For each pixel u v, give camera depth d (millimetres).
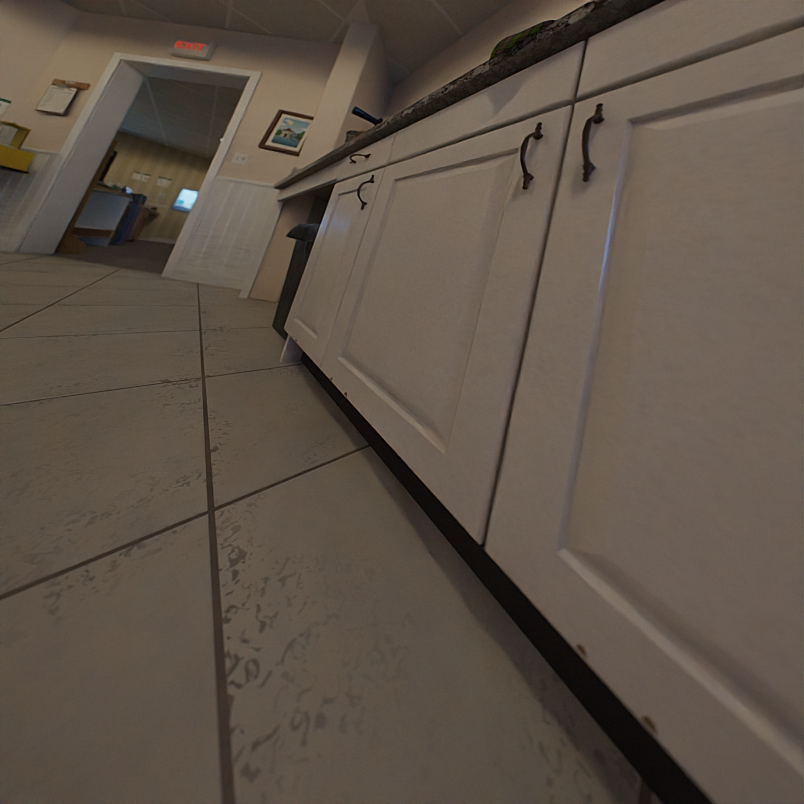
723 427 162
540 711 207
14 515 282
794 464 142
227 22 1984
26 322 747
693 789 170
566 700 214
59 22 2038
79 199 1993
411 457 314
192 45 1987
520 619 255
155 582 246
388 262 479
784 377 152
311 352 583
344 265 602
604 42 303
